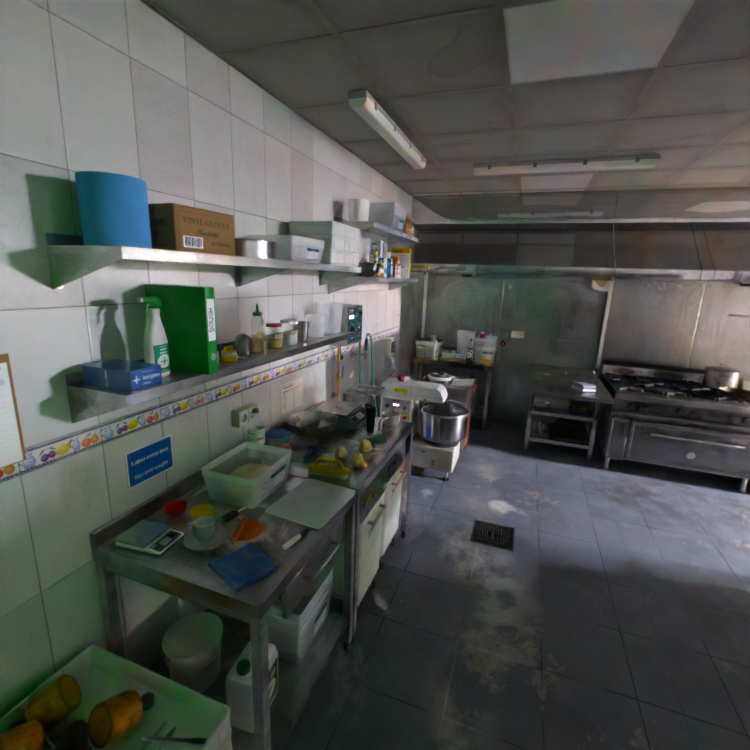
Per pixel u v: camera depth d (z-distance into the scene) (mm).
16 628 1266
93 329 1387
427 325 5735
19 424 1196
